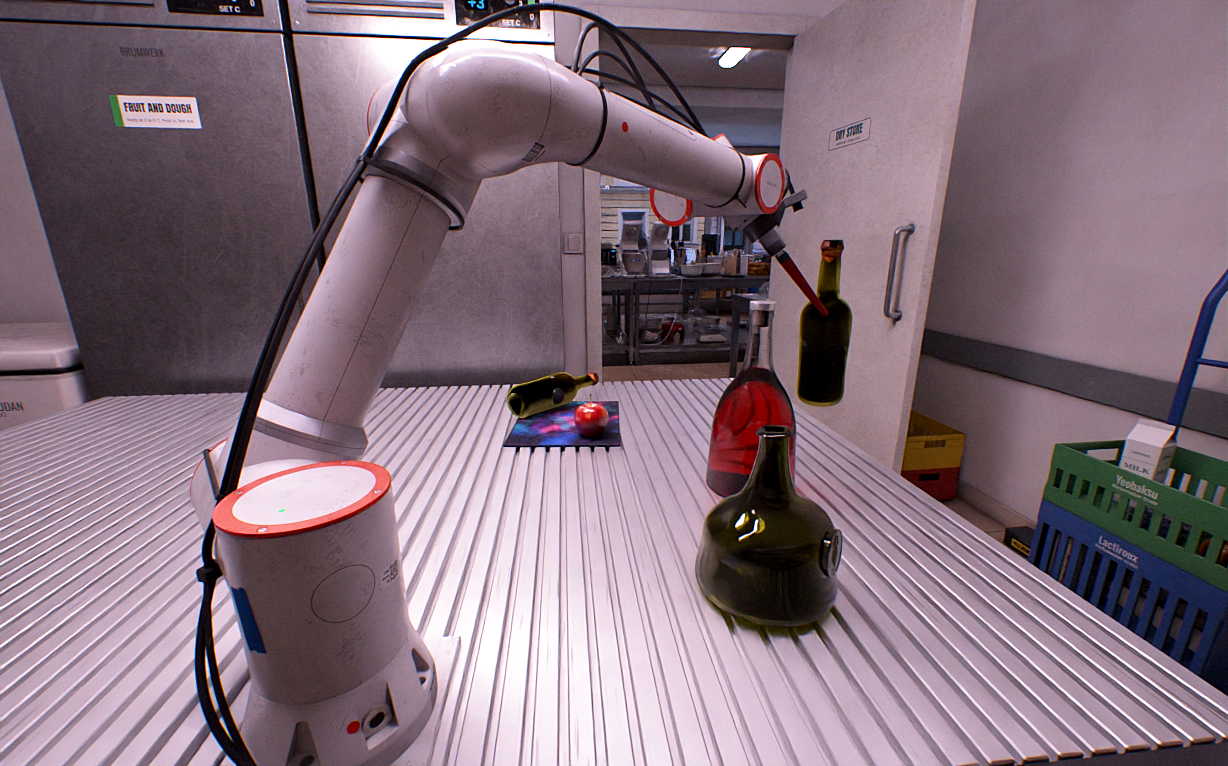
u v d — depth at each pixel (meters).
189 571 0.642
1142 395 1.596
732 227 0.858
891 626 0.544
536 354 1.631
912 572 0.634
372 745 0.382
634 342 5.133
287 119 1.376
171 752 0.411
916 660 0.500
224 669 0.504
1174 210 1.509
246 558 0.332
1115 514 1.191
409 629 0.434
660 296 8.866
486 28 1.382
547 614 0.564
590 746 0.415
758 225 0.837
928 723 0.434
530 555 0.673
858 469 0.942
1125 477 1.166
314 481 0.399
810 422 1.186
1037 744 0.415
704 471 0.922
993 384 2.152
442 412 1.296
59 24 1.264
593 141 0.479
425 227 0.505
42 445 1.057
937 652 0.509
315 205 1.480
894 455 1.752
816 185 2.084
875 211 1.769
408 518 0.766
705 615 0.562
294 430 0.448
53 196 1.356
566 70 0.451
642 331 5.226
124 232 1.398
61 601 0.588
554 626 0.546
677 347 5.015
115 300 1.440
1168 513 1.086
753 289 8.409
